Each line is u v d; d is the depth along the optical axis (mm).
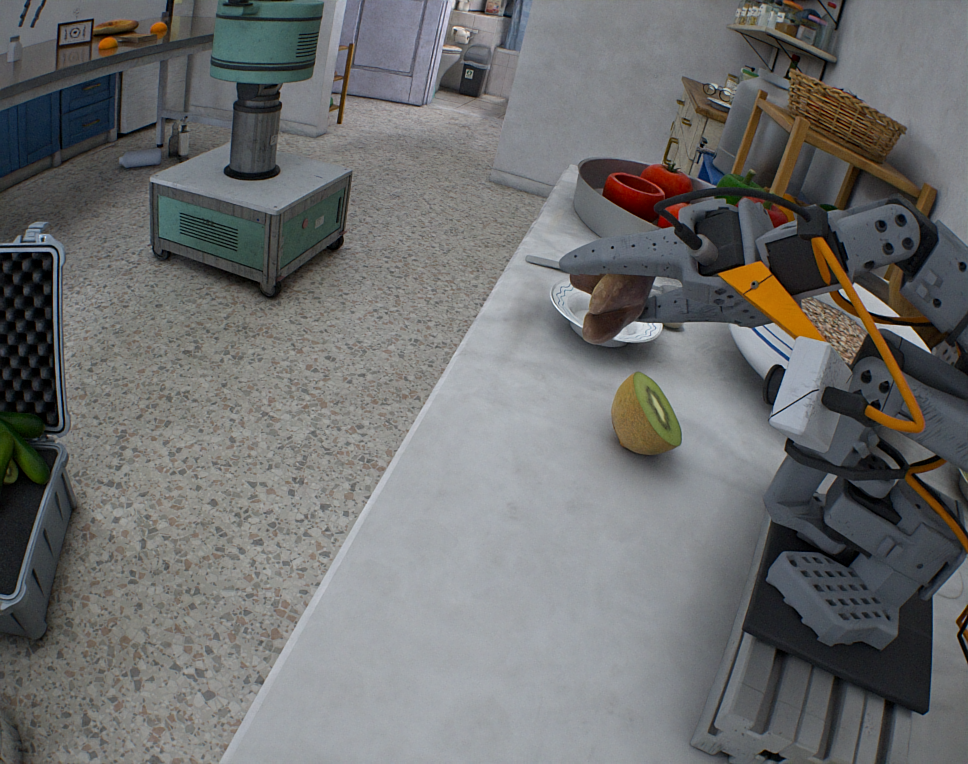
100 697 866
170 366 1606
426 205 2806
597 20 2628
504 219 2848
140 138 3035
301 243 1989
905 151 989
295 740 234
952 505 260
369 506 355
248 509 1299
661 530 380
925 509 253
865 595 273
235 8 1428
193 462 1364
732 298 269
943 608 353
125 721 847
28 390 1069
